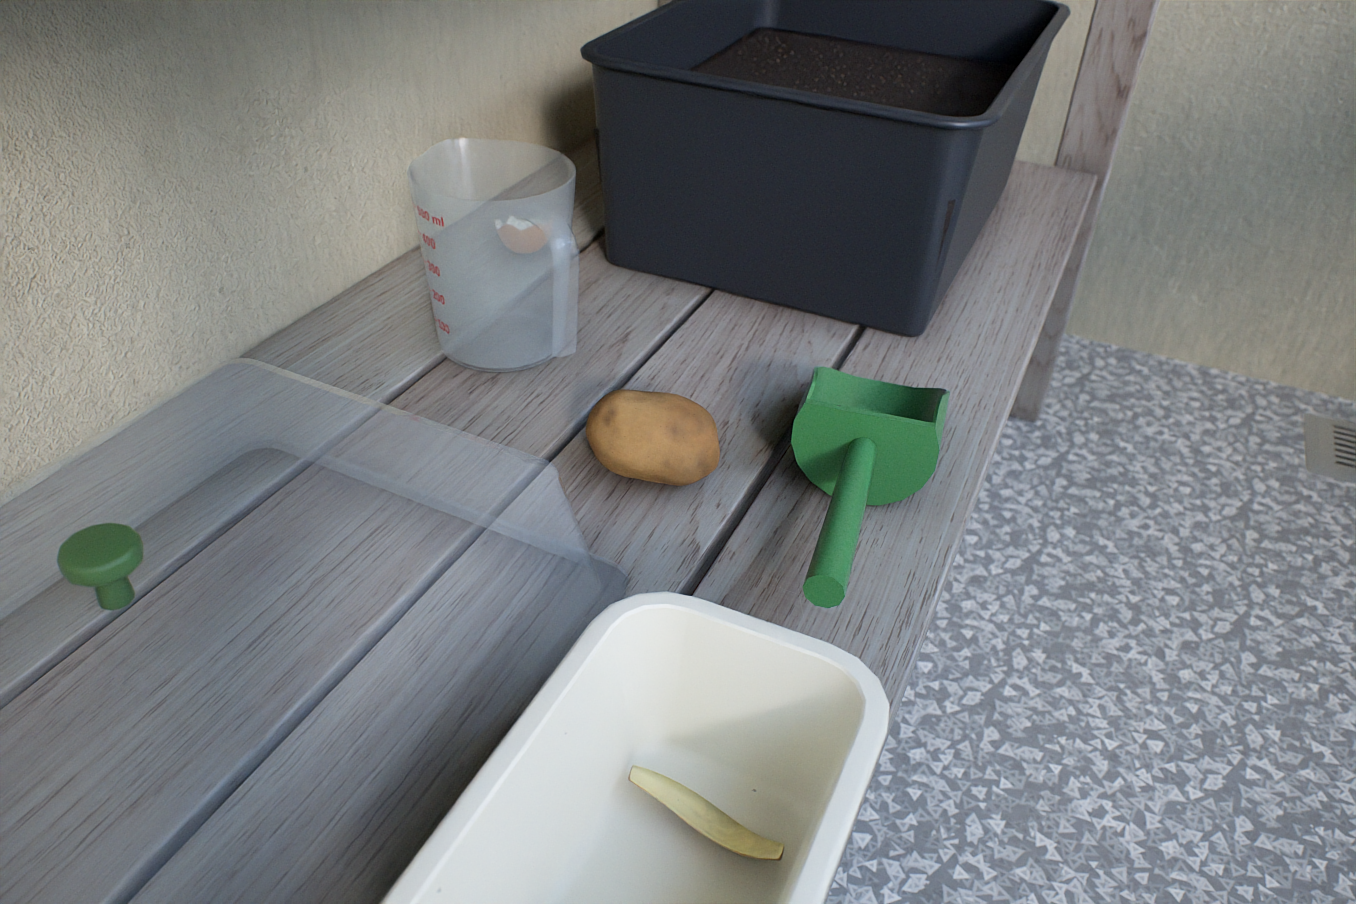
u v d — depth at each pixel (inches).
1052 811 28.74
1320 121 41.58
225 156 24.12
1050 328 41.61
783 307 28.89
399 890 11.75
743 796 16.10
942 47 35.34
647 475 21.49
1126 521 39.00
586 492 22.04
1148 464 41.96
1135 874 27.30
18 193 19.87
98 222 21.60
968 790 29.18
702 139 26.89
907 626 19.26
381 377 25.26
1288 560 37.59
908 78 33.02
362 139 28.19
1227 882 27.22
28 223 20.22
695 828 15.15
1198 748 30.67
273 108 25.04
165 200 22.95
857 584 20.11
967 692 32.04
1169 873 27.37
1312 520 39.49
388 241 30.39
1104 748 30.54
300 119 25.94
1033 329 28.45
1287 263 44.70
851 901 26.38
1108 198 46.35
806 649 14.92
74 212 21.04
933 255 26.20
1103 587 36.06
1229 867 27.58
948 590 35.63
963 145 24.40
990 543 37.69
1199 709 31.86
